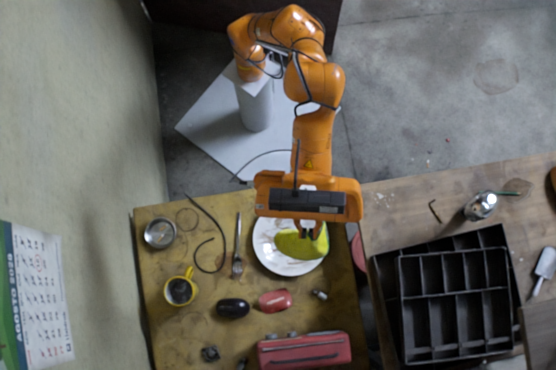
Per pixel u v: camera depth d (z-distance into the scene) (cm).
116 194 147.4
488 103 239.6
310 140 93.0
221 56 243.7
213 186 230.8
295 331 147.8
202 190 230.4
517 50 245.7
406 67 243.0
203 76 241.6
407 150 234.6
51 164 102.1
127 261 146.7
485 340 125.5
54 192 101.5
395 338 135.6
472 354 127.2
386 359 134.7
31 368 75.8
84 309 106.1
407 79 241.8
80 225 113.6
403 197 143.9
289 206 88.3
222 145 233.4
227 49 244.5
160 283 150.5
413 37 246.4
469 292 132.7
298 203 87.5
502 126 237.3
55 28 113.8
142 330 147.9
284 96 238.3
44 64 104.8
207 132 234.7
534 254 140.5
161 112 237.9
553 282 138.8
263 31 125.1
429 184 144.7
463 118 237.9
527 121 237.9
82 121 126.3
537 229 142.0
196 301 149.5
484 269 130.8
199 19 235.7
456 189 144.4
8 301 73.5
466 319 131.0
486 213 124.4
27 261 83.0
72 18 127.2
